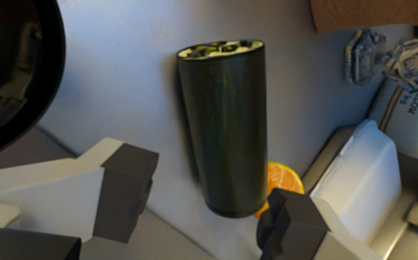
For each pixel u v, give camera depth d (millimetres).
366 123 384
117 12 185
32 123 121
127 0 187
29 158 163
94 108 196
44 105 122
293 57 311
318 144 406
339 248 52
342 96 405
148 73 212
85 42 179
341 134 408
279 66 301
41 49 112
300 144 376
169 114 235
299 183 296
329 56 353
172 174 257
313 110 369
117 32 189
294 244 56
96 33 181
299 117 354
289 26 291
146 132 227
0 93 103
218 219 318
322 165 392
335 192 356
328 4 284
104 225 57
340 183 360
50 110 179
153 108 224
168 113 234
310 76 341
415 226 500
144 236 232
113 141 64
